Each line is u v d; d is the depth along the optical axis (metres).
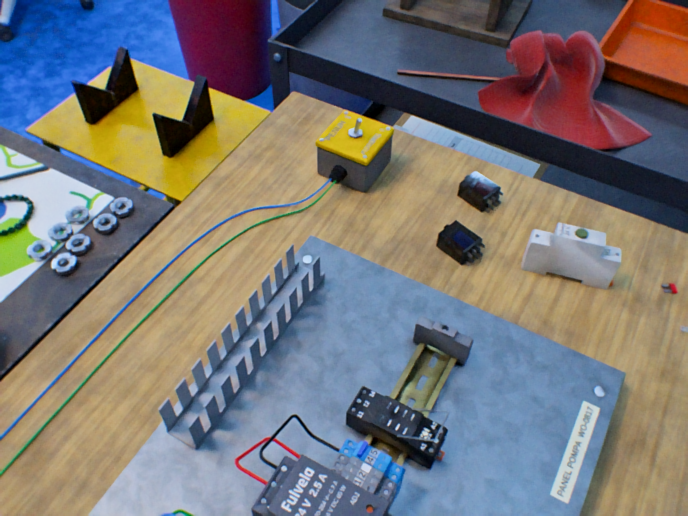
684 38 1.021
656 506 0.513
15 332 0.679
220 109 1.359
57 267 0.723
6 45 2.406
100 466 0.528
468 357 0.571
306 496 0.392
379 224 0.700
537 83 0.898
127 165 1.248
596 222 0.705
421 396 0.546
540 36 0.886
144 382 0.577
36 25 2.493
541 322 0.622
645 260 0.672
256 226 0.696
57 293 0.711
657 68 0.972
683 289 0.649
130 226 0.774
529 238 0.689
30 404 0.560
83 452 0.535
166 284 0.646
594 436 0.526
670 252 0.679
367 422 0.504
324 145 0.706
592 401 0.546
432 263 0.666
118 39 2.439
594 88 0.882
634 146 0.862
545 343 0.581
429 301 0.609
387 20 1.050
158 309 0.626
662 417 0.561
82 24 2.501
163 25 2.503
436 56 0.988
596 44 0.895
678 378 0.585
